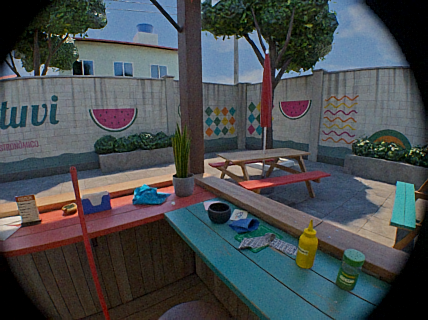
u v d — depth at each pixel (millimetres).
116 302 1437
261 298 541
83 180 4713
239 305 1287
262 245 781
